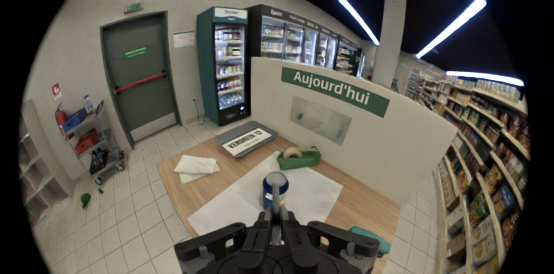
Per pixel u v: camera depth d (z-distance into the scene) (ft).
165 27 4.604
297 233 0.281
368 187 1.592
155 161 5.709
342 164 1.762
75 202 2.625
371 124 1.314
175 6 4.249
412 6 3.884
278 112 2.153
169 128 8.013
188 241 0.249
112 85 4.254
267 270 0.191
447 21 2.637
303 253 0.199
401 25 3.396
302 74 1.616
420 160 1.033
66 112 2.221
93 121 3.755
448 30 3.200
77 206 2.564
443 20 2.876
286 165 1.723
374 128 1.306
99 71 3.123
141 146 6.453
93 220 2.606
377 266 0.852
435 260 2.304
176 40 5.455
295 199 1.457
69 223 1.761
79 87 2.500
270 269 0.193
